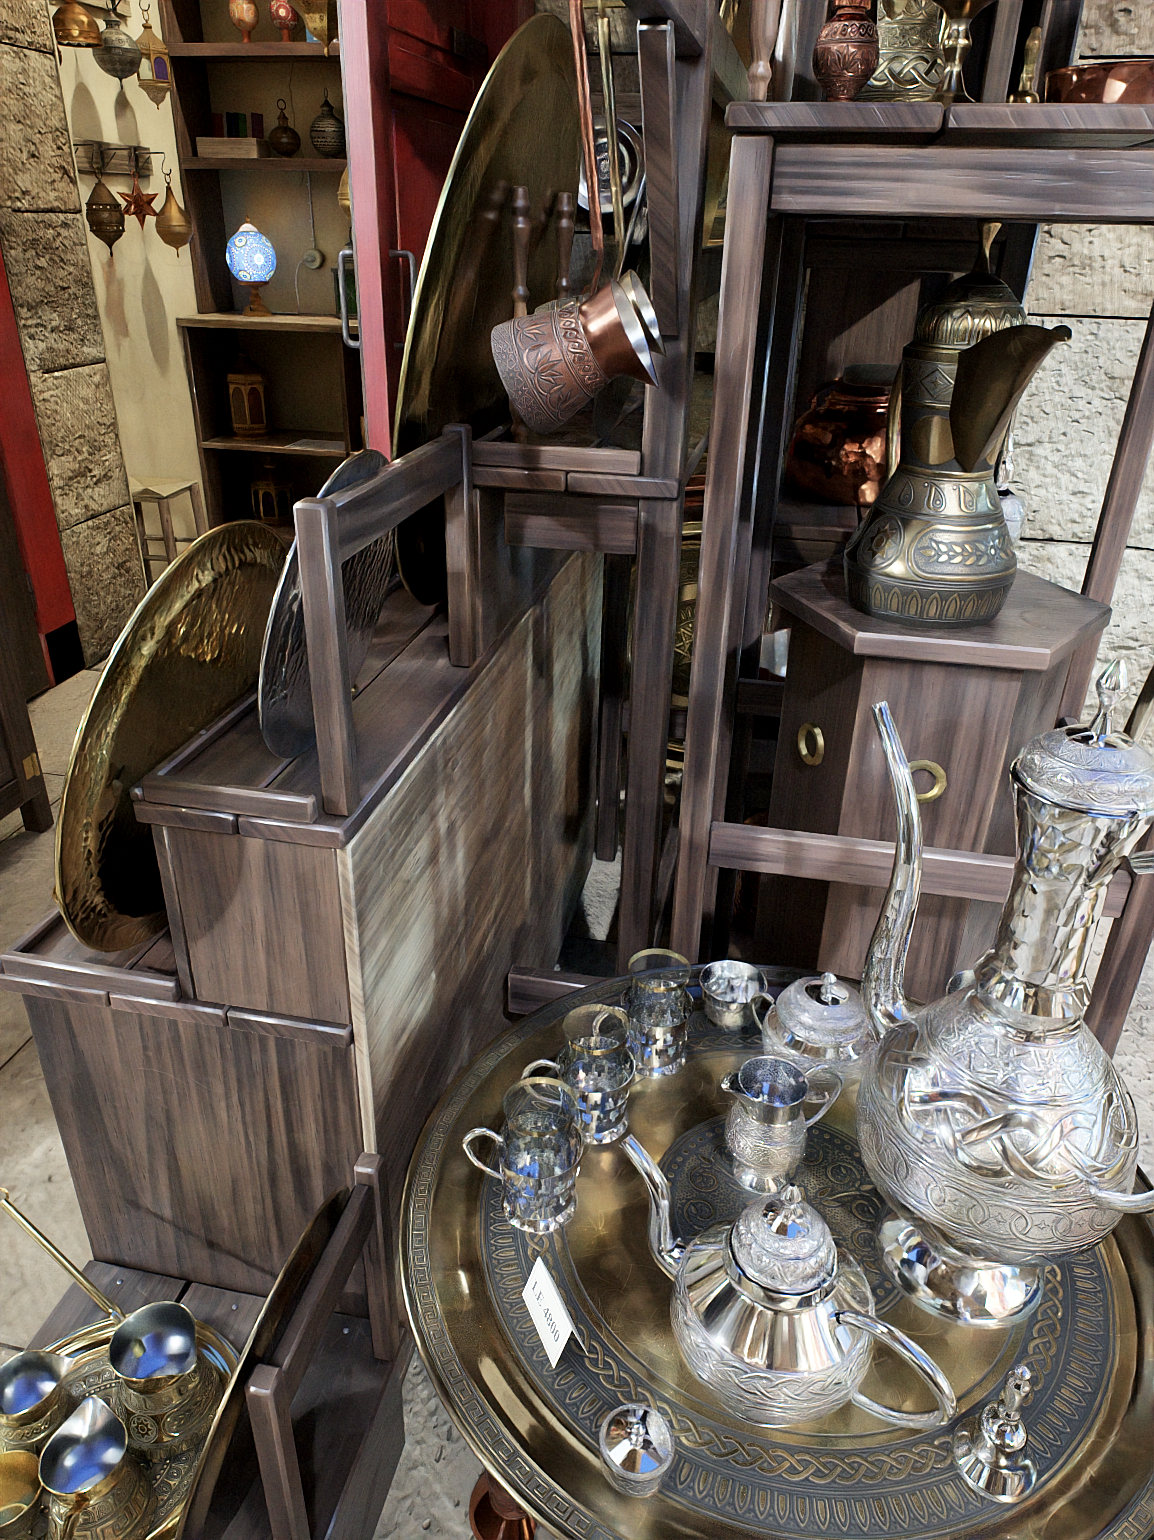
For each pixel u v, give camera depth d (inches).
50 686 116.89
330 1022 35.60
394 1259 41.72
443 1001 44.48
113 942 36.11
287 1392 30.72
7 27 99.92
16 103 102.08
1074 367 64.10
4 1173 58.02
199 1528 29.80
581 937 78.63
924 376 36.55
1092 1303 30.27
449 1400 26.84
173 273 148.46
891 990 32.34
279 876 33.19
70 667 119.41
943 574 37.82
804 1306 25.19
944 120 29.20
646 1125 35.89
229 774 34.42
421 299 34.92
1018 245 45.10
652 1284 30.50
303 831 31.81
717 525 35.52
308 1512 35.90
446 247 35.44
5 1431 36.02
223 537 33.83
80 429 116.50
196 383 155.47
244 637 37.35
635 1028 37.08
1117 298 62.09
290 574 29.36
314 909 33.49
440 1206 32.34
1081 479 66.84
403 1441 45.27
